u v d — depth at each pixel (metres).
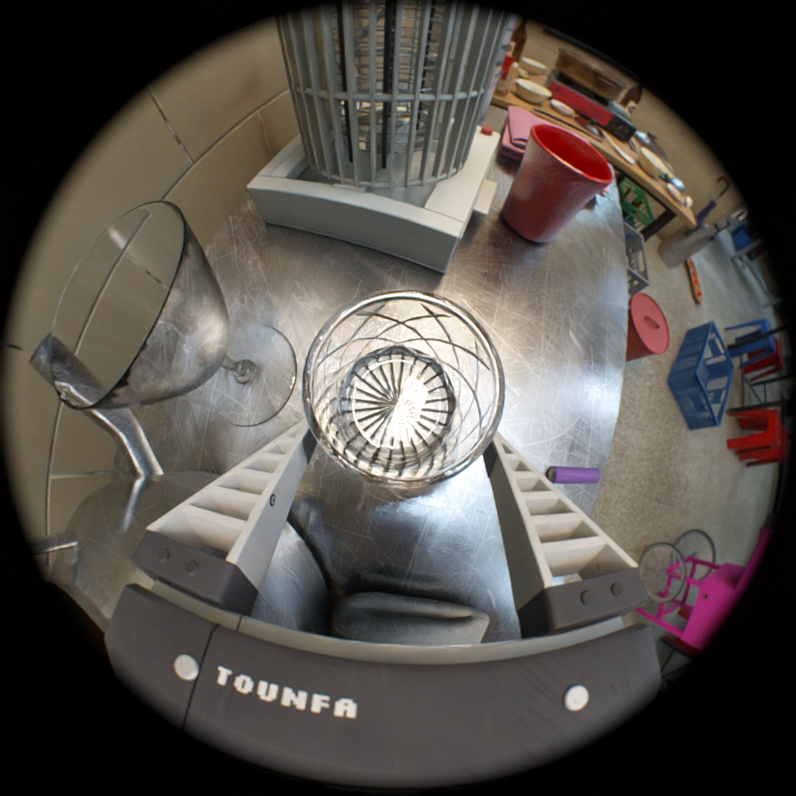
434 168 0.169
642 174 0.459
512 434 0.207
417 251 0.207
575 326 0.225
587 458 0.207
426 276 0.223
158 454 0.188
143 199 0.126
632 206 0.986
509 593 0.186
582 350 0.222
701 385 0.916
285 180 0.177
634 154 0.483
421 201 0.229
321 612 0.142
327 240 0.225
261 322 0.211
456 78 0.090
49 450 0.105
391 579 0.185
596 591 0.051
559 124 0.461
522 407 0.210
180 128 0.112
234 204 0.230
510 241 0.235
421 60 0.075
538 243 0.238
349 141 0.160
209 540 0.075
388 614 0.161
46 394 0.099
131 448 0.121
